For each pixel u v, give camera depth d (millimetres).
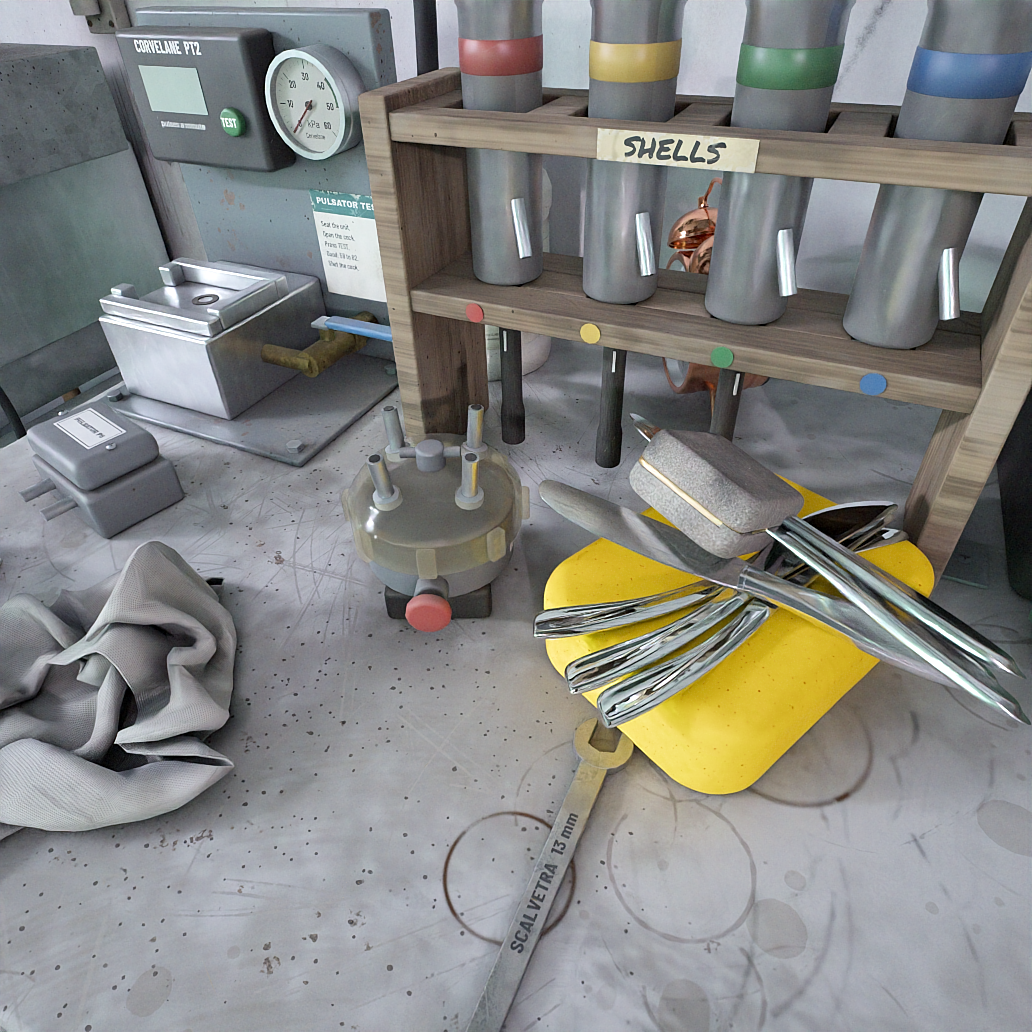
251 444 556
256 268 652
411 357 477
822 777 336
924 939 282
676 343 391
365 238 587
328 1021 267
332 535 480
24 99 671
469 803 331
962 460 358
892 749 346
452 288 449
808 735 353
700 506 339
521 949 279
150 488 490
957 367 354
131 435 477
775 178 347
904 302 353
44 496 523
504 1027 264
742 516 328
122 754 351
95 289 828
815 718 346
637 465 360
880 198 343
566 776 340
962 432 355
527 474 526
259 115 528
